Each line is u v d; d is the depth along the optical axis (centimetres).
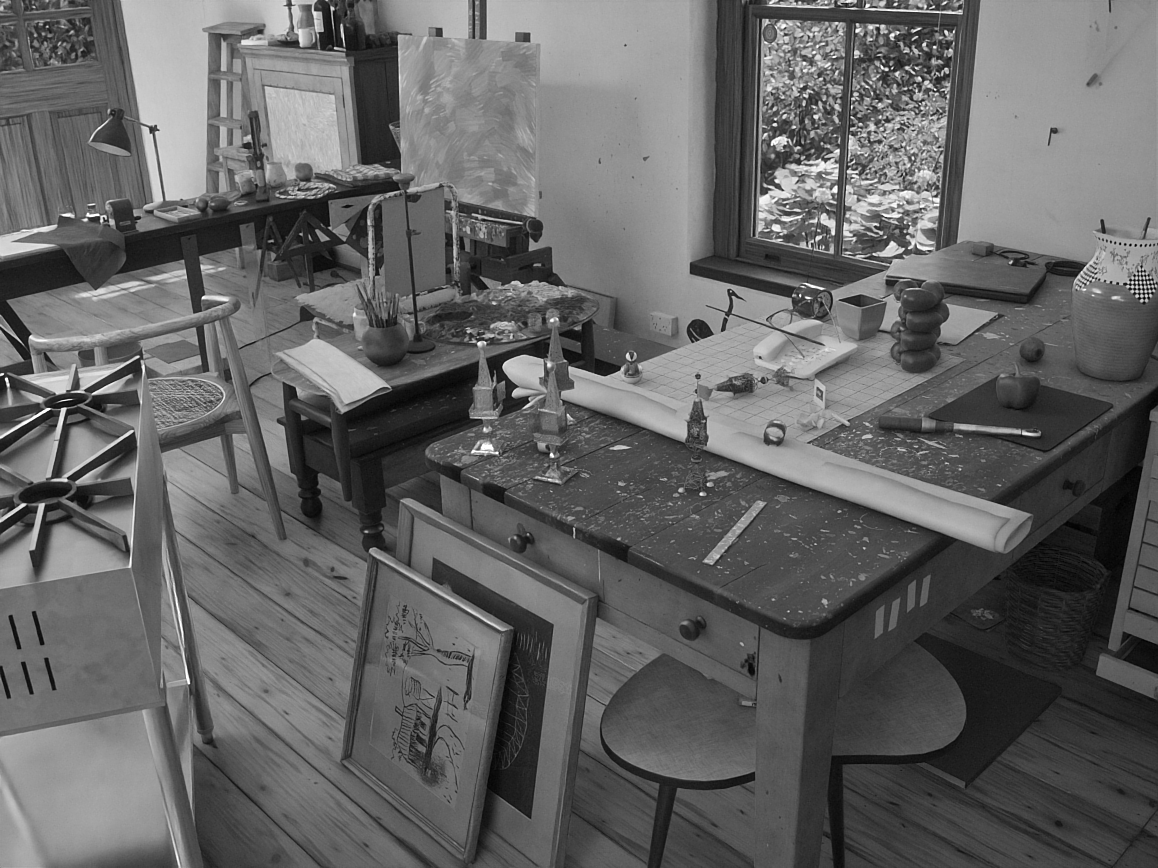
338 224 470.0
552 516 198.2
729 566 180.0
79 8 612.4
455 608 225.5
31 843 209.8
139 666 161.2
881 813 235.6
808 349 258.5
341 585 324.9
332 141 536.6
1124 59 310.4
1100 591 268.7
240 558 340.3
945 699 219.9
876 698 221.0
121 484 174.8
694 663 189.0
